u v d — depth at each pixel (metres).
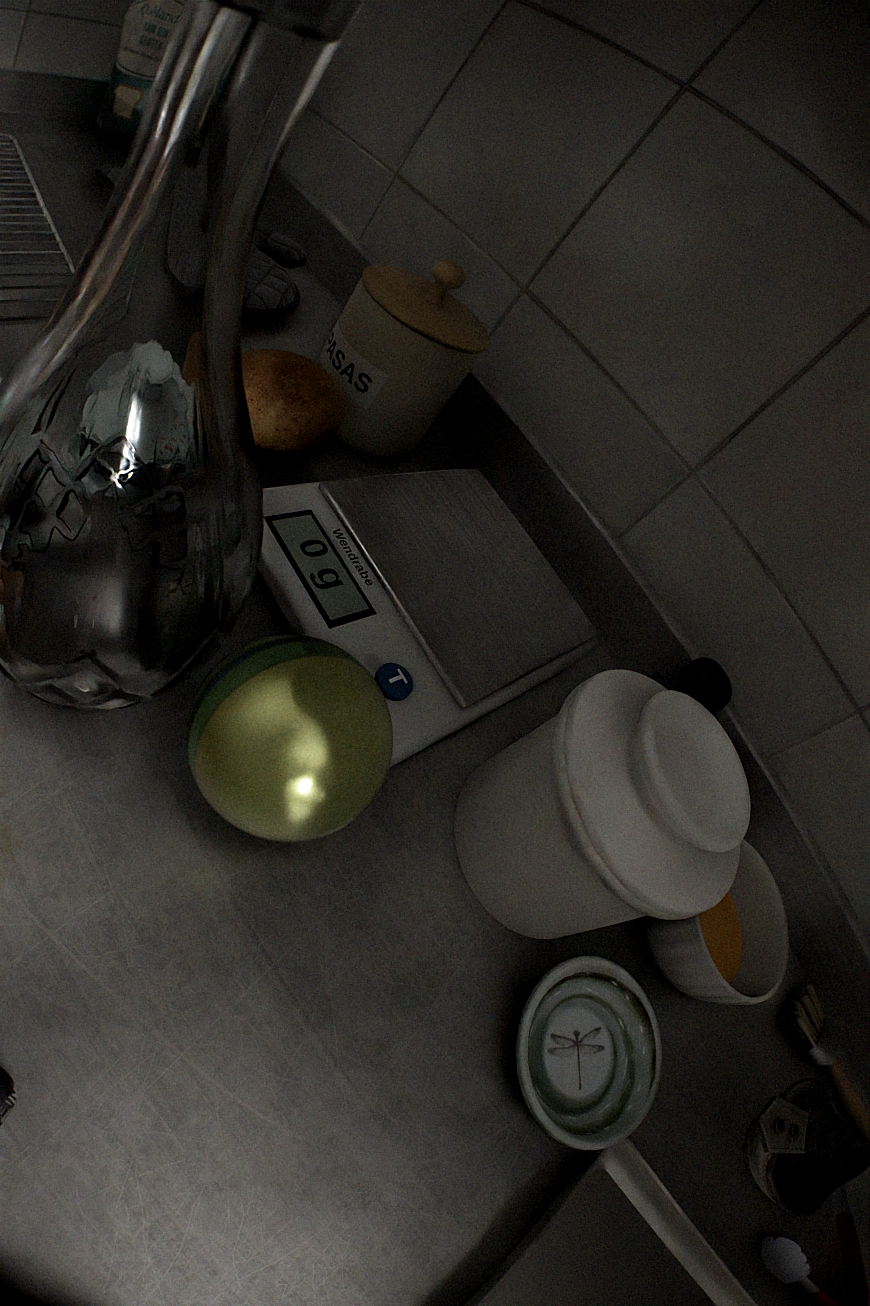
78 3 0.393
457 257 0.451
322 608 0.295
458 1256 0.180
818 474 0.320
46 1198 0.130
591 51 0.304
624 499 0.422
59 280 0.354
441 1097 0.220
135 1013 0.183
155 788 0.231
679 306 0.346
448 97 0.396
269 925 0.227
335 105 0.477
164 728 0.247
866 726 0.338
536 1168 0.218
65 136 0.485
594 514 0.428
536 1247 0.191
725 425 0.353
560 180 0.366
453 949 0.262
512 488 0.466
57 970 0.176
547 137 0.358
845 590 0.328
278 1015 0.208
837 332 0.282
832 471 0.313
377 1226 0.176
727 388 0.344
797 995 0.361
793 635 0.360
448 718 0.301
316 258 0.538
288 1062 0.200
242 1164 0.170
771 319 0.308
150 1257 0.134
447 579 0.349
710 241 0.314
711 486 0.373
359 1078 0.209
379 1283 0.161
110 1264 0.126
